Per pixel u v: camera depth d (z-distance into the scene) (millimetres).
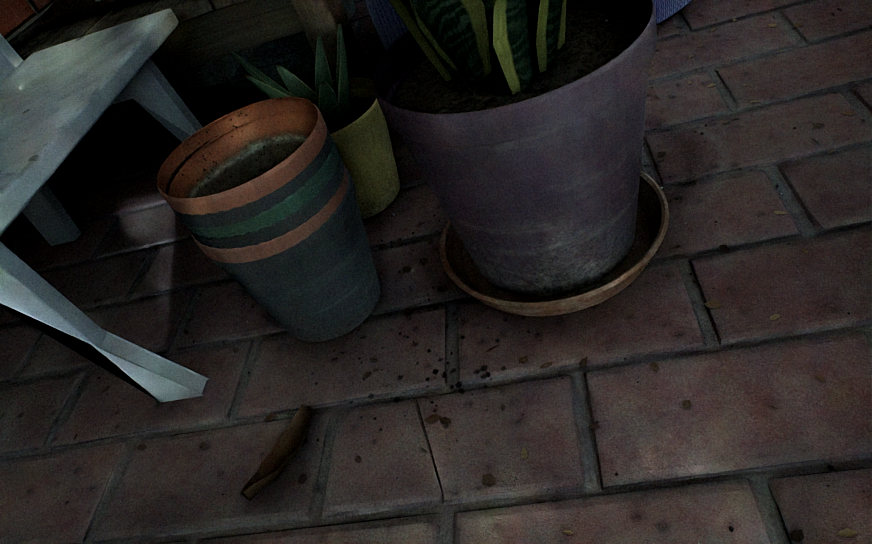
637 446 452
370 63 1094
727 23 839
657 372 490
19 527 571
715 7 874
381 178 731
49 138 529
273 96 640
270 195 489
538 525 433
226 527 508
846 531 375
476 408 517
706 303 522
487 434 496
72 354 739
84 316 574
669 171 657
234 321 694
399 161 833
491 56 529
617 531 415
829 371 449
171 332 713
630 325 530
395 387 558
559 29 485
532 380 523
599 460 453
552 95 405
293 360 621
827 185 577
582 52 475
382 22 992
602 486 440
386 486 489
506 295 587
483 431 499
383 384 564
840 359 453
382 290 656
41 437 650
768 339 485
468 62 492
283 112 587
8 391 725
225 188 605
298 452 539
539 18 447
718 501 409
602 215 506
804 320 484
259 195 485
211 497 532
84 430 639
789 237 549
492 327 574
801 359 462
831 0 799
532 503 447
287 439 548
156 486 559
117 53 658
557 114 414
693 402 463
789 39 765
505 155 441
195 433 590
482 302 600
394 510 476
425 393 546
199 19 821
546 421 488
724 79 746
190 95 1123
